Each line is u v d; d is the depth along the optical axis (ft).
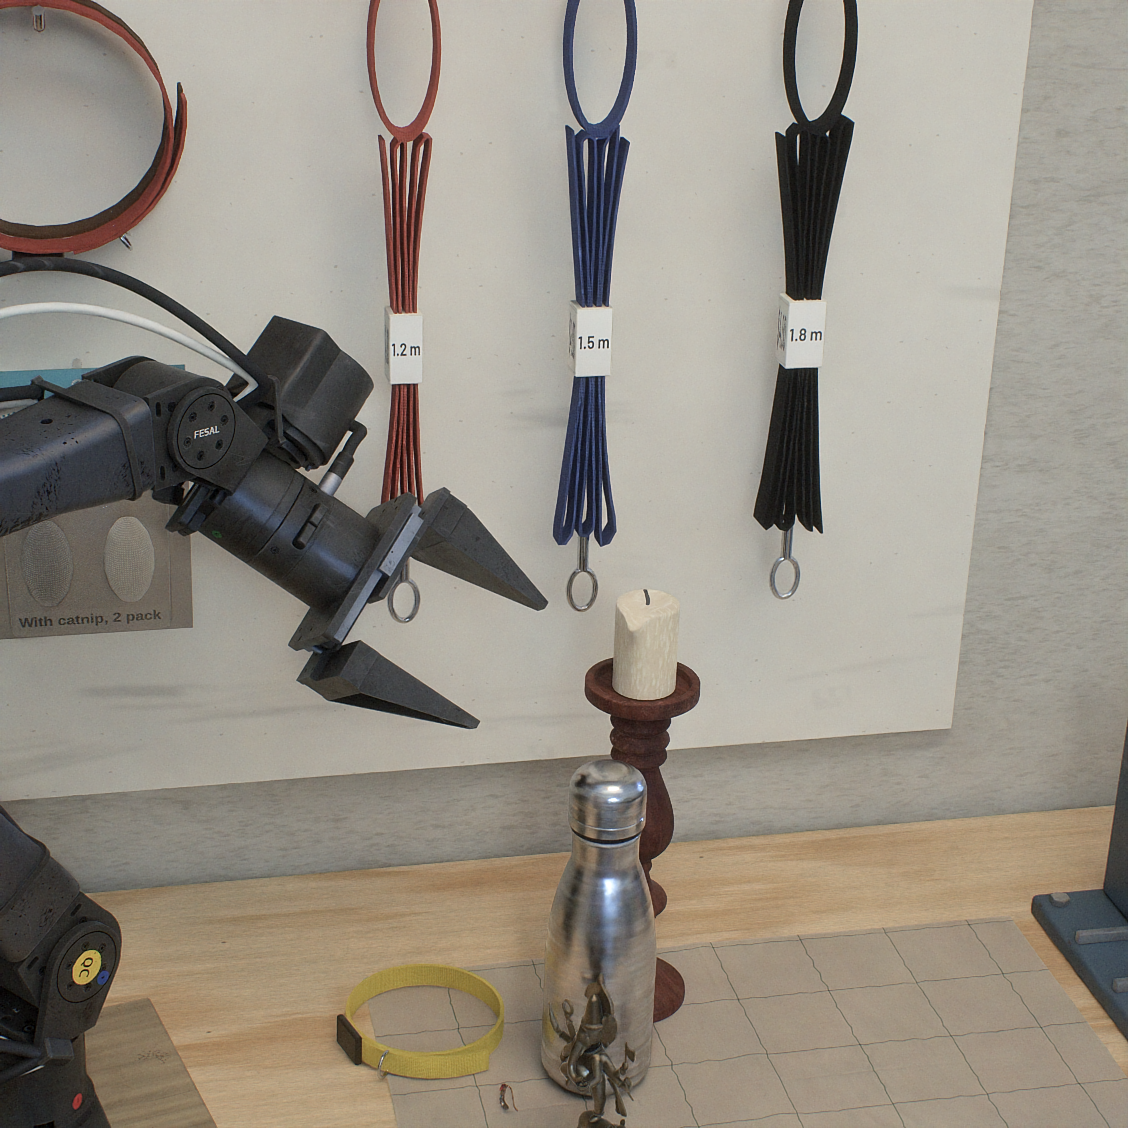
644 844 4.607
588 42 4.606
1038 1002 4.864
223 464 4.087
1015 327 5.151
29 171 4.464
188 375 4.028
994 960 5.009
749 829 5.538
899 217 4.909
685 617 5.187
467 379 4.839
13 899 3.978
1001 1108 4.516
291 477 4.277
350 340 4.747
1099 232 5.102
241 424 4.095
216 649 4.962
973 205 4.936
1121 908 5.097
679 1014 4.775
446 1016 4.743
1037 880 5.336
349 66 4.519
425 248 4.703
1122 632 5.547
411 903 5.151
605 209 4.579
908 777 5.579
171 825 5.184
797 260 4.696
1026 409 5.241
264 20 4.447
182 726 5.018
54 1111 4.224
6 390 3.939
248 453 4.130
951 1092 4.557
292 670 5.022
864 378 5.045
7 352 4.598
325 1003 4.777
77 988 4.150
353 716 5.101
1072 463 5.326
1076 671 5.563
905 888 5.282
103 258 4.565
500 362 4.840
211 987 4.817
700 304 4.888
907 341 5.032
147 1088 4.436
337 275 4.685
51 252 4.293
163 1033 4.606
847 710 5.384
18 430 3.851
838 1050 4.675
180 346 4.672
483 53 4.568
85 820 5.131
